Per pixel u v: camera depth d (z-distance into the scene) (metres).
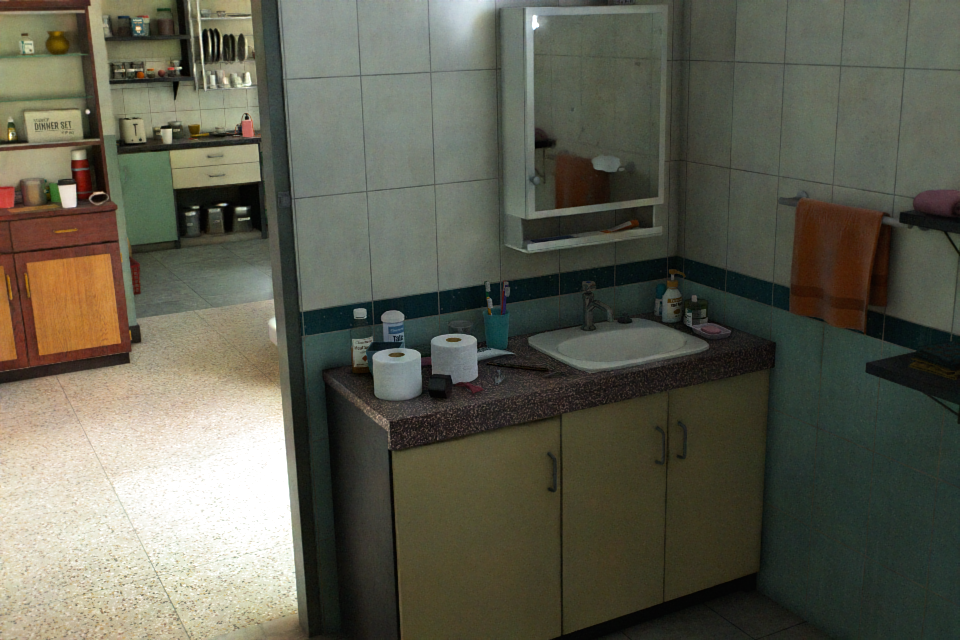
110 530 3.833
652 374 2.905
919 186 2.576
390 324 2.913
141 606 3.328
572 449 2.849
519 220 3.029
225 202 9.055
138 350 5.937
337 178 2.845
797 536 3.136
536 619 2.925
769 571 3.269
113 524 3.878
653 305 3.441
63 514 3.967
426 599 2.739
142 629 3.201
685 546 3.125
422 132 2.929
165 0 8.649
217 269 7.835
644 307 3.426
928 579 2.730
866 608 2.935
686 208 3.361
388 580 2.744
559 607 2.953
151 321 6.509
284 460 4.406
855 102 2.709
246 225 8.872
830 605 3.057
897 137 2.611
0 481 4.268
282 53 2.701
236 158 8.615
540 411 2.759
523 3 2.983
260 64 2.732
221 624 3.218
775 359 3.107
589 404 2.828
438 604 2.760
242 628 3.194
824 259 2.774
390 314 2.913
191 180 8.488
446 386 2.690
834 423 2.938
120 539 3.764
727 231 3.208
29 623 3.248
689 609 3.233
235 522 3.871
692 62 3.234
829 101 2.784
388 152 2.896
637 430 2.940
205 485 4.186
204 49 8.831
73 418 4.933
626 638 3.091
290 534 3.771
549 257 3.214
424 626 2.756
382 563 2.765
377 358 2.702
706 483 3.107
